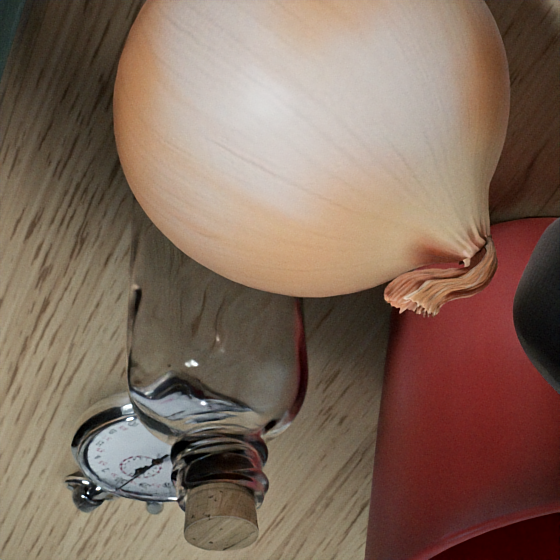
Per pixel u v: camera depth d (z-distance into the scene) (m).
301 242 0.222
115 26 0.276
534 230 0.322
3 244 0.328
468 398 0.287
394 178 0.216
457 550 0.346
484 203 0.230
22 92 0.289
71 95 0.290
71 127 0.298
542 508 0.256
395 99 0.212
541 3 0.276
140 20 0.230
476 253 0.227
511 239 0.321
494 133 0.230
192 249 0.236
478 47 0.223
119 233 0.327
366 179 0.215
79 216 0.322
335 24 0.210
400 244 0.225
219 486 0.247
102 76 0.287
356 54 0.210
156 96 0.220
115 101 0.235
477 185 0.227
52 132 0.299
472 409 0.283
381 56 0.211
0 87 0.306
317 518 0.446
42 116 0.295
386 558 0.279
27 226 0.323
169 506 0.434
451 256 0.227
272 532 0.452
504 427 0.274
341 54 0.209
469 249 0.226
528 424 0.272
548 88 0.296
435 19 0.216
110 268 0.338
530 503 0.257
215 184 0.219
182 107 0.216
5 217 0.320
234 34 0.212
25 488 0.422
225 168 0.216
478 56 0.222
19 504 0.430
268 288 0.240
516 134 0.307
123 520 0.441
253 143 0.212
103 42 0.279
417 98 0.213
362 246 0.224
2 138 0.300
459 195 0.224
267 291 0.248
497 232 0.325
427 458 0.284
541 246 0.135
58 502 0.430
